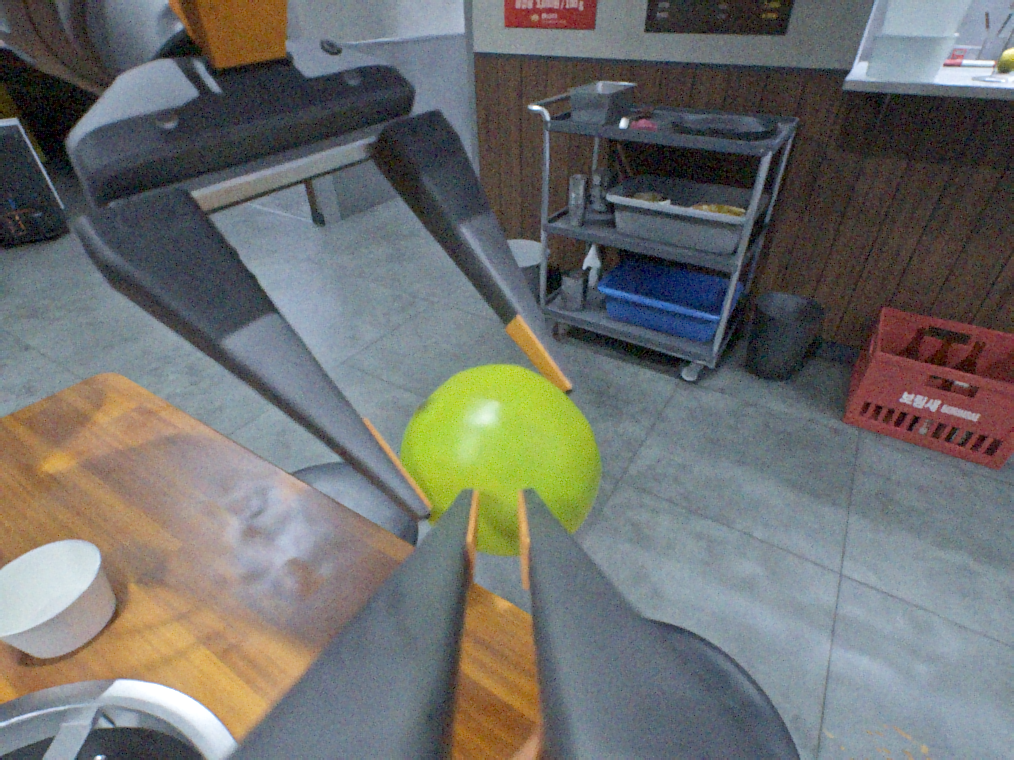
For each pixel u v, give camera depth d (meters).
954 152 1.590
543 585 0.092
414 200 0.197
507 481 0.153
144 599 0.506
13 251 3.020
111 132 0.138
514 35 2.110
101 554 0.548
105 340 2.238
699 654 0.730
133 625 0.486
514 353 2.145
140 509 0.595
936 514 1.475
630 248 1.784
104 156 0.136
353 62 0.182
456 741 0.409
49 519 0.585
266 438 1.738
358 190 3.489
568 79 2.084
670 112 1.908
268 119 0.160
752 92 1.782
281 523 0.578
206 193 0.158
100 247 0.134
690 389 1.944
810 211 1.869
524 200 2.474
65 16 0.157
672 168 2.044
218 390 1.951
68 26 0.160
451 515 0.124
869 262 1.852
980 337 1.746
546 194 1.858
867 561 1.353
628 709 0.063
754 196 1.501
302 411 0.145
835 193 1.802
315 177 0.198
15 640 0.432
